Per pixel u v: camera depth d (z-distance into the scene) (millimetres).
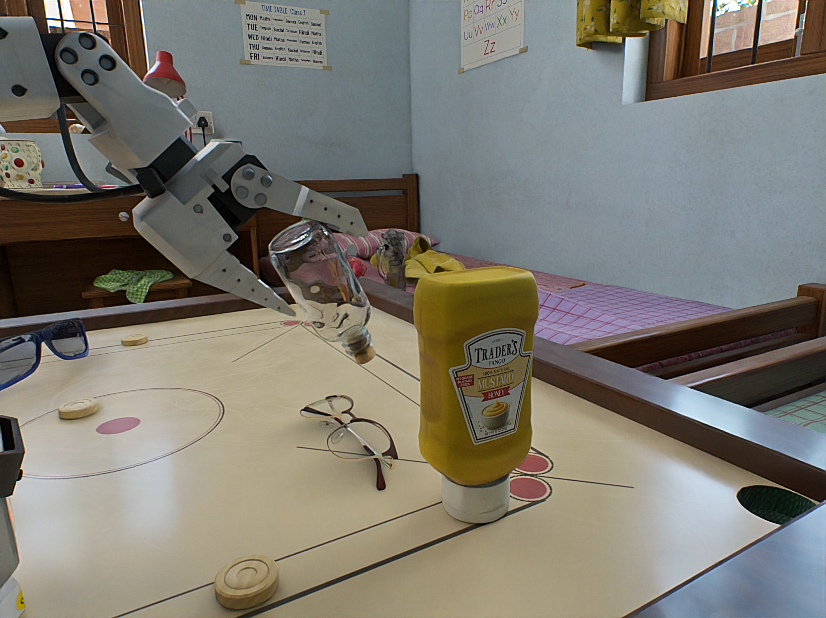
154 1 2098
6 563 242
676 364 999
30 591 276
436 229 2606
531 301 305
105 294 1713
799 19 1300
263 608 262
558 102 1804
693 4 1523
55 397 529
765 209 1269
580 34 1535
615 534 309
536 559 291
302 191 298
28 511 344
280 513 336
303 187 297
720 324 984
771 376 760
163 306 819
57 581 283
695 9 1520
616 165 1628
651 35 1572
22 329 729
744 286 1335
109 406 505
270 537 314
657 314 1189
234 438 436
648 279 1579
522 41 1916
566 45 1742
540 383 536
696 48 1532
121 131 238
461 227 2413
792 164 1207
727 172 1337
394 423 456
